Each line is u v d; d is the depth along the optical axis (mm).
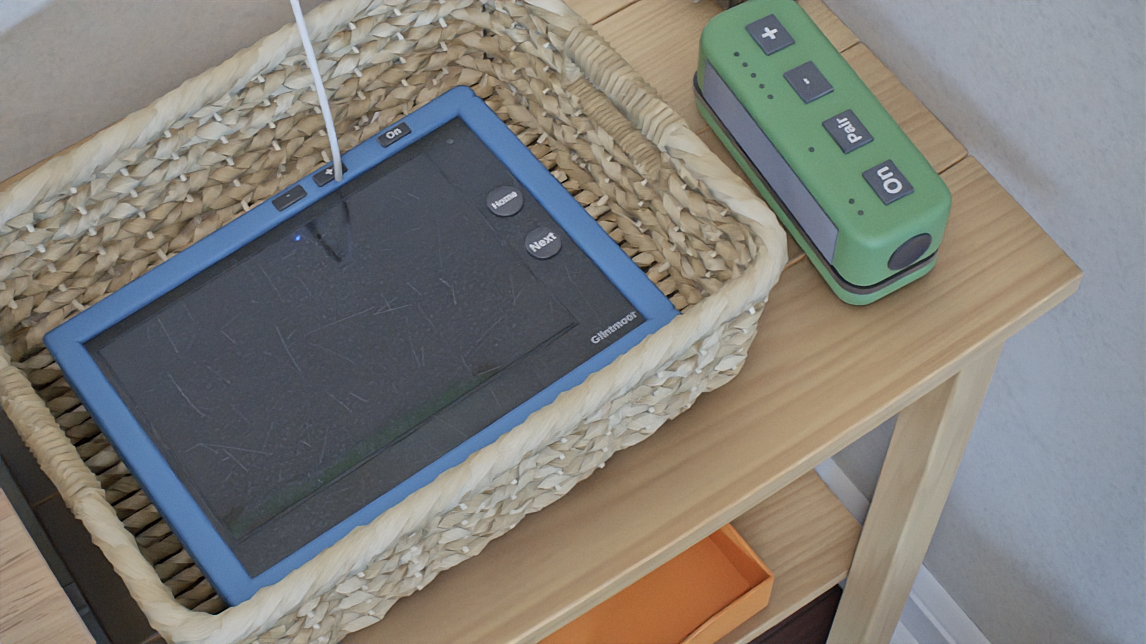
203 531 931
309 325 994
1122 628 1235
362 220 1026
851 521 1395
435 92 1092
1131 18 928
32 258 993
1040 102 1036
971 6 1050
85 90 1121
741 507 964
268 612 829
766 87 1017
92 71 1113
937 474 1196
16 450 999
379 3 1017
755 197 925
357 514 931
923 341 999
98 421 971
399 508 847
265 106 1024
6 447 1000
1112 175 1008
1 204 953
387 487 942
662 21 1128
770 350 1003
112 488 972
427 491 851
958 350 994
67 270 1009
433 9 1051
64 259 1008
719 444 975
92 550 964
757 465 967
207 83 985
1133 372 1081
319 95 981
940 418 1126
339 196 1037
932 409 1130
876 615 1369
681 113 1091
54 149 1142
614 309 987
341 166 1020
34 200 961
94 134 1110
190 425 966
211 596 947
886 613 1381
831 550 1384
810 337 1005
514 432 866
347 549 840
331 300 1001
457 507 881
